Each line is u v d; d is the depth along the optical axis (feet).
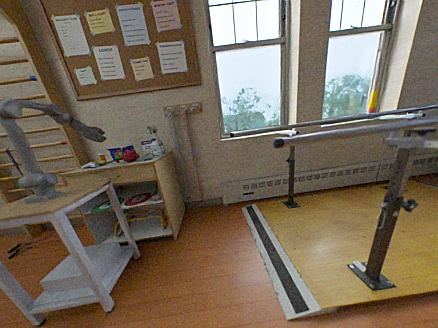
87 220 3.507
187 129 4.258
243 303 2.277
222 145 4.716
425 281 2.147
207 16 4.195
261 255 3.050
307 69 4.184
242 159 4.905
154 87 4.031
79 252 2.011
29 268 3.580
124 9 3.506
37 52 3.512
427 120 1.657
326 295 2.143
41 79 3.514
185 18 3.632
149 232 3.933
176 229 3.950
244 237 3.619
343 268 2.481
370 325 1.862
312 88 4.350
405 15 4.192
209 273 2.830
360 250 2.757
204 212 4.981
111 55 3.770
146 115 4.299
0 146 4.316
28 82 3.872
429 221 3.199
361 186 5.258
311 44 4.000
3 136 3.940
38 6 3.378
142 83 4.009
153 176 3.241
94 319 2.338
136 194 4.176
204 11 4.024
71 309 2.531
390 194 1.884
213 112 4.388
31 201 2.086
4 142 4.289
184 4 3.548
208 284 2.630
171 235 3.768
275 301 2.246
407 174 1.693
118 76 3.922
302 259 2.738
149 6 3.520
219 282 2.638
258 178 5.049
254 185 4.950
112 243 2.988
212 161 4.862
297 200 4.730
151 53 3.811
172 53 3.837
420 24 4.012
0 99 3.675
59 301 2.280
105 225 4.019
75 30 3.571
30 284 3.132
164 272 2.981
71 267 2.523
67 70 3.789
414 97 4.618
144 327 2.152
